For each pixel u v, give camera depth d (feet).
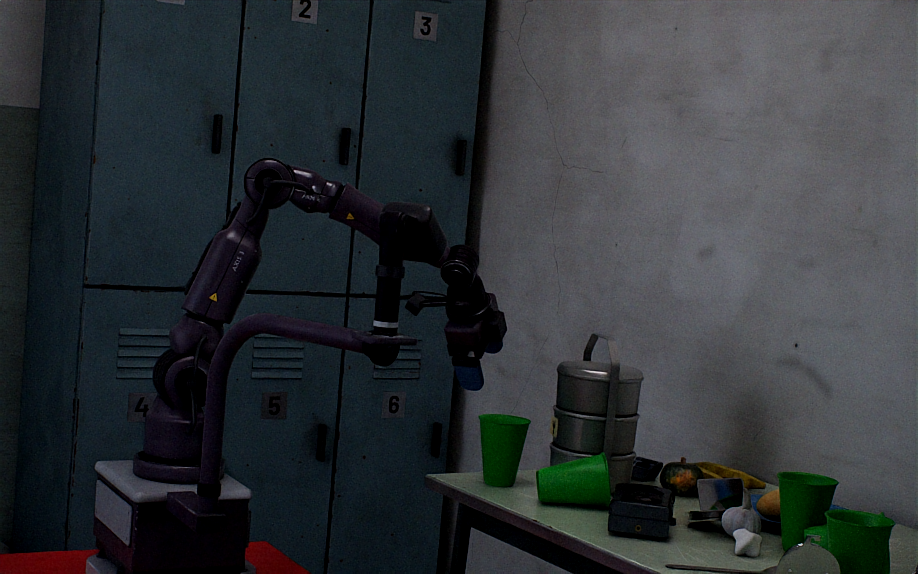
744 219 8.636
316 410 10.437
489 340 7.038
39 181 10.374
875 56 7.817
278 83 9.995
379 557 10.856
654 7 9.410
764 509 7.174
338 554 10.667
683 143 9.126
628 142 9.594
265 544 7.882
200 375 6.642
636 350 9.455
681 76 9.162
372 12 10.318
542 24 10.478
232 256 6.681
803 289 8.212
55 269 9.977
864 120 7.868
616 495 6.753
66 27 9.938
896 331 7.635
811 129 8.198
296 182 6.715
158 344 9.741
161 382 6.622
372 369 10.641
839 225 7.997
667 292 9.211
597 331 9.813
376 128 10.434
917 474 7.489
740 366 8.626
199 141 9.742
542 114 10.442
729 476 7.965
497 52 10.969
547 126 10.384
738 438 8.621
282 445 10.326
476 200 11.153
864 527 5.736
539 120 10.471
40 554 7.317
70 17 9.867
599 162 9.854
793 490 6.543
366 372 10.618
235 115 9.895
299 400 10.356
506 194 10.804
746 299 8.600
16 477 10.636
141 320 9.671
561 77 10.258
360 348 5.500
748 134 8.630
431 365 10.905
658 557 6.329
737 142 8.709
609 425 7.448
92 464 9.606
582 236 9.990
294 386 10.323
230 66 9.798
